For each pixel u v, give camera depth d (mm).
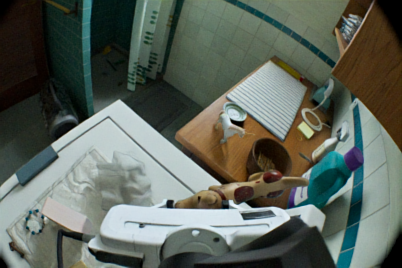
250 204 695
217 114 772
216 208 265
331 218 481
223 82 1769
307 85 1199
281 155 664
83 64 1162
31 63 1342
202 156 658
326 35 1023
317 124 949
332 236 412
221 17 1419
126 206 224
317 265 58
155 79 2073
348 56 312
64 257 317
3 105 1328
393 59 233
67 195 407
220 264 81
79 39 1032
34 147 1314
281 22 1171
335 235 402
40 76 1514
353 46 292
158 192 485
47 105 1220
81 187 431
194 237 164
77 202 406
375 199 330
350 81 337
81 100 1487
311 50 1153
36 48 1276
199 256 125
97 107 1722
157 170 520
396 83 252
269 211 211
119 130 560
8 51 1054
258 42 1370
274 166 684
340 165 449
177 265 117
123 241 159
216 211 219
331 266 56
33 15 1021
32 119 1448
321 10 941
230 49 1545
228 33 1470
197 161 742
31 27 1088
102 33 2089
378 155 416
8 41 993
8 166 1125
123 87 1955
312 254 61
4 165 1111
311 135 855
